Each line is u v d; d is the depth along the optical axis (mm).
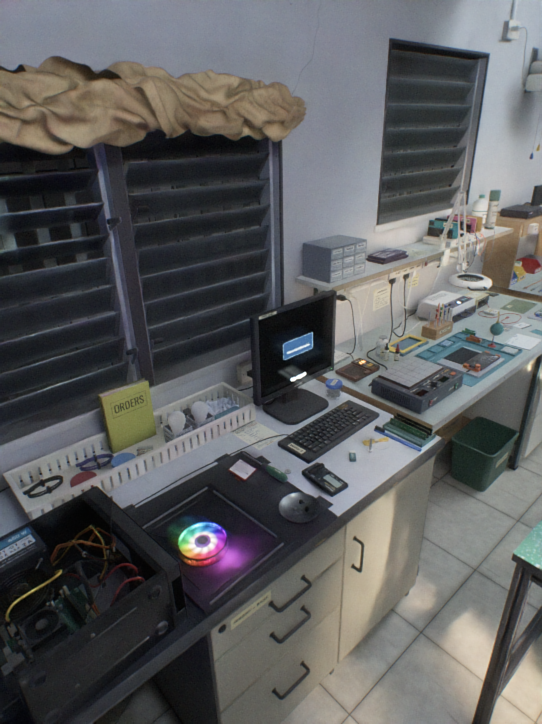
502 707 1520
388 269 1947
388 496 1429
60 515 1067
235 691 1188
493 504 2324
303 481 1359
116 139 1191
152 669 911
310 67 1619
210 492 1321
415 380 1716
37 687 748
